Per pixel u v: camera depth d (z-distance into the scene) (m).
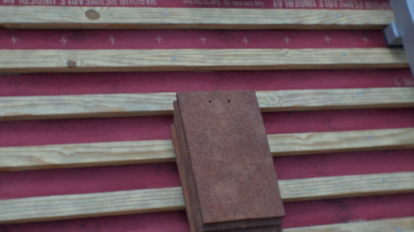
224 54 1.856
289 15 1.959
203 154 1.653
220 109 1.710
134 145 1.695
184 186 1.667
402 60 2.009
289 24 1.953
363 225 1.785
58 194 1.633
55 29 1.785
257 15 1.930
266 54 1.892
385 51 2.004
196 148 1.654
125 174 1.694
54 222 1.606
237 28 1.924
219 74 1.865
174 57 1.812
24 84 1.706
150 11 1.843
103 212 1.617
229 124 1.701
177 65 1.807
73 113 1.685
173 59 1.809
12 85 1.696
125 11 1.823
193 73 1.842
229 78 1.870
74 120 1.712
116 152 1.677
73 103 1.692
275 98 1.850
